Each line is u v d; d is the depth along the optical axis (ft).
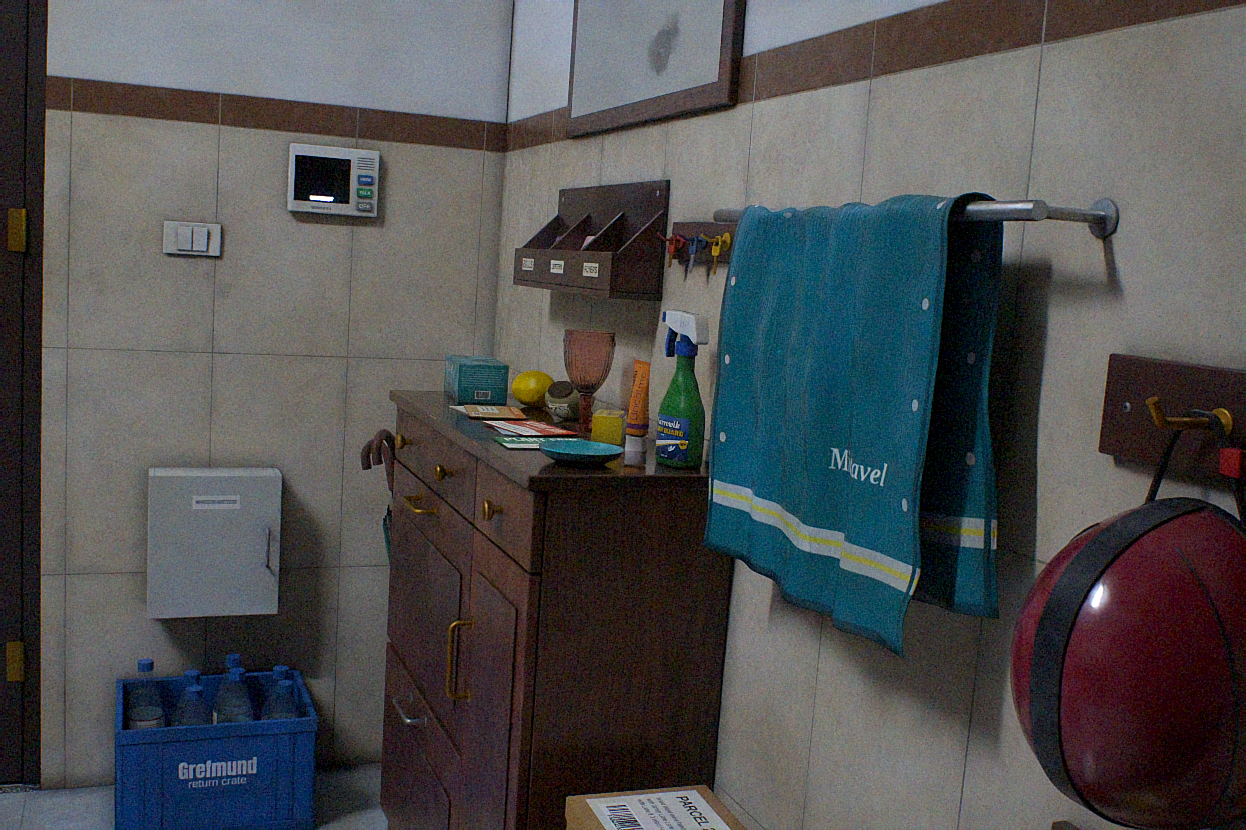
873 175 4.733
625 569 5.570
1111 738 2.883
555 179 8.283
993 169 4.070
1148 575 2.910
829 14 5.067
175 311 8.683
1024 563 3.898
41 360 8.505
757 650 5.538
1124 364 3.437
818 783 5.031
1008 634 3.963
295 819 8.459
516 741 5.539
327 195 8.895
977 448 3.842
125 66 8.340
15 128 8.230
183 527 8.608
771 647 5.419
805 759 5.131
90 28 8.223
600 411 6.510
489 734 5.901
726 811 5.277
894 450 4.008
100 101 8.304
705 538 5.261
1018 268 3.948
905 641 4.489
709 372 6.044
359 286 9.150
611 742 5.670
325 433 9.209
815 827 5.045
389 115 9.054
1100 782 2.954
